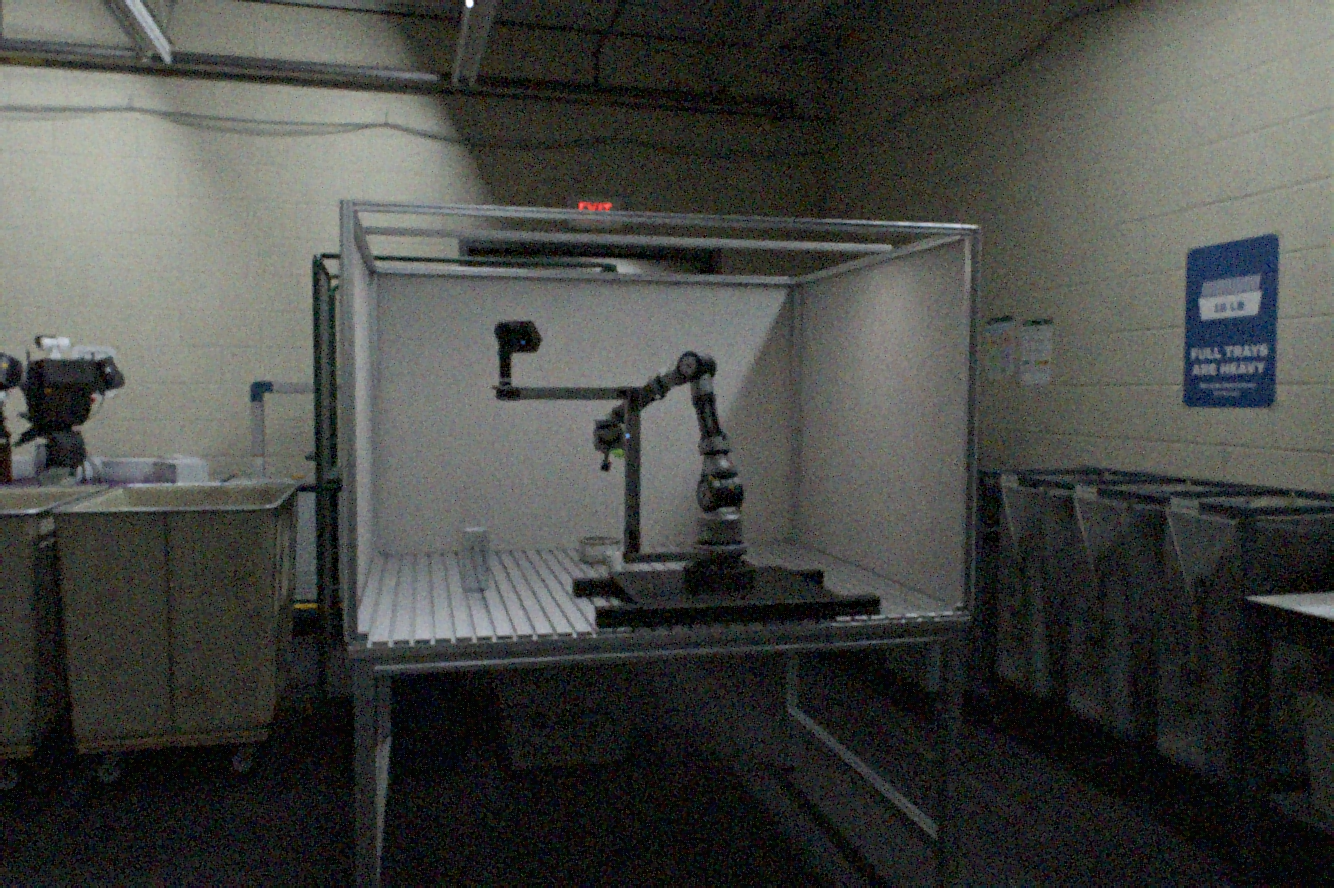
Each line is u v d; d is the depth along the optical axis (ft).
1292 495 10.321
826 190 22.041
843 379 10.275
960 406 8.053
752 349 11.352
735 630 7.506
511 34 20.315
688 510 11.285
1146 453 12.776
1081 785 11.211
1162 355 12.495
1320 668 9.545
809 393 11.175
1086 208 13.830
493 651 7.126
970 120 16.564
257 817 10.290
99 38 18.539
